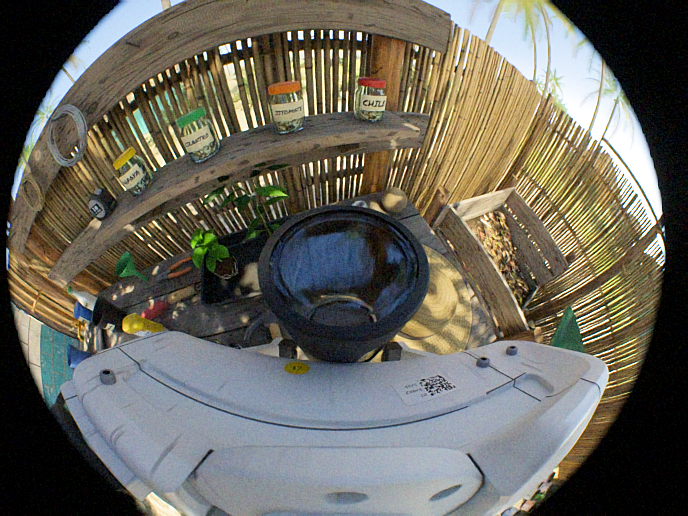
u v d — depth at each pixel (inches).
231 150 9.87
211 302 16.11
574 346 16.92
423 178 33.98
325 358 2.57
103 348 9.61
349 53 12.32
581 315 19.49
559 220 27.52
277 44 9.50
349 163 25.60
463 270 31.05
